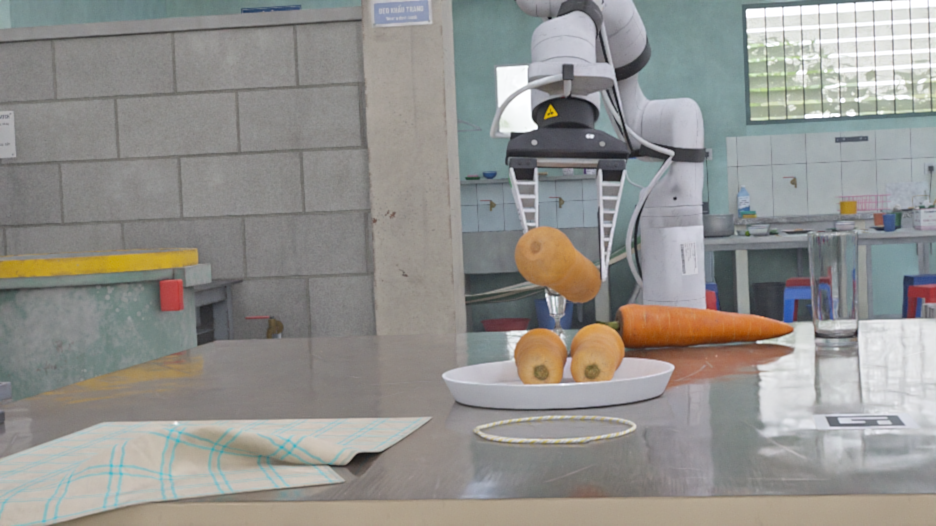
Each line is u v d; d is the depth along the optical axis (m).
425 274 4.586
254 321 4.710
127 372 1.954
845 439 1.185
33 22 7.527
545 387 1.416
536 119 1.609
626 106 2.146
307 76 4.653
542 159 1.559
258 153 4.684
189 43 4.698
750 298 10.988
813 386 1.512
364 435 1.310
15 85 4.779
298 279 4.685
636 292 7.139
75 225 4.773
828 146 10.853
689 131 2.153
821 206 10.878
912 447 1.135
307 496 1.047
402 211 4.587
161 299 3.023
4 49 4.778
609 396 1.430
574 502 1.001
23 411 1.595
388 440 1.275
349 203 4.653
